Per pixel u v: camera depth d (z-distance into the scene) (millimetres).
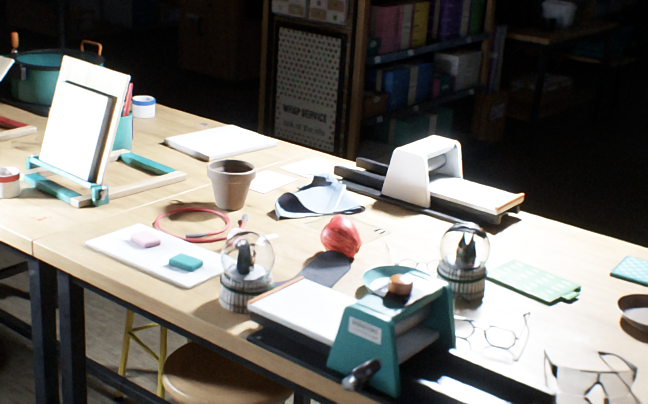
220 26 6765
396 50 4615
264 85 4749
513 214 2237
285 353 1525
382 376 1422
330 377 1470
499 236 2097
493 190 2242
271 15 4610
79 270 1835
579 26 6053
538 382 1507
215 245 1950
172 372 1954
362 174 2343
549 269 1939
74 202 2102
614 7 8920
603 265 1977
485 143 5423
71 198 2109
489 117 5527
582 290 1851
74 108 2182
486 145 5432
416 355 1545
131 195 2198
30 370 3108
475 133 5485
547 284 1846
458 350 1590
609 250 2058
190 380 1929
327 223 1916
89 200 2113
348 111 4455
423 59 5372
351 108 4436
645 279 1899
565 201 5045
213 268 1823
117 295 1775
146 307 1728
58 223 2010
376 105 4555
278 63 4649
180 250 1895
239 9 6644
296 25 4516
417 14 4675
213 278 1797
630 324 1715
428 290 1498
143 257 1852
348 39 4362
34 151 2464
